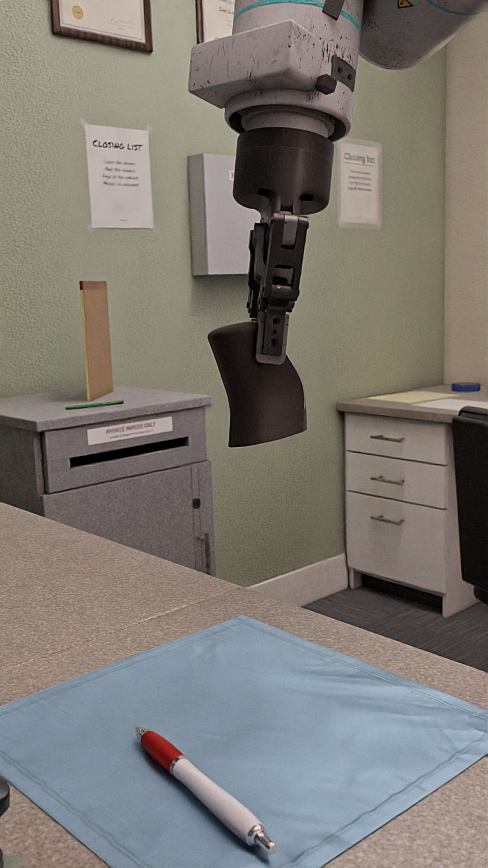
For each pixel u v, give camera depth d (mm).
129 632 674
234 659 617
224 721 529
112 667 610
